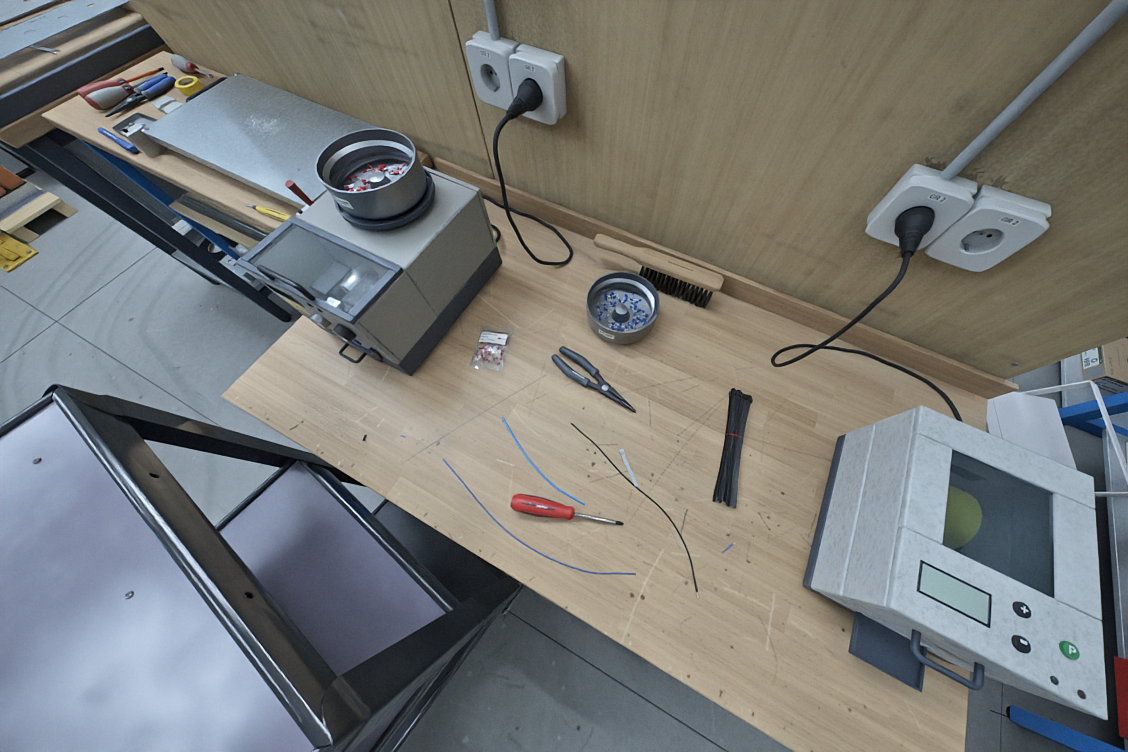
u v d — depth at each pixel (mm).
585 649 1193
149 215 1143
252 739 299
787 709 471
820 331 707
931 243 476
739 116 495
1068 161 386
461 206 572
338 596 671
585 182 714
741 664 490
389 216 525
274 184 718
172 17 892
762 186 559
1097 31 304
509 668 1170
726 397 649
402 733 953
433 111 747
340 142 530
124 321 1685
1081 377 1569
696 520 564
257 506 734
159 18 920
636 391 652
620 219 750
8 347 1622
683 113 526
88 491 378
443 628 566
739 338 700
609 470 594
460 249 612
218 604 334
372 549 704
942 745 458
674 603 518
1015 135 389
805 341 700
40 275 1787
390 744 944
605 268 767
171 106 879
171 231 1204
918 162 446
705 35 441
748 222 620
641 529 557
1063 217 425
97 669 317
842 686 481
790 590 526
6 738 297
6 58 971
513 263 769
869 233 501
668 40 463
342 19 666
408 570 682
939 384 666
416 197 533
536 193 803
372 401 637
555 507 543
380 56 695
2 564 349
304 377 655
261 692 312
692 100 506
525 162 744
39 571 347
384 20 628
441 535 1151
